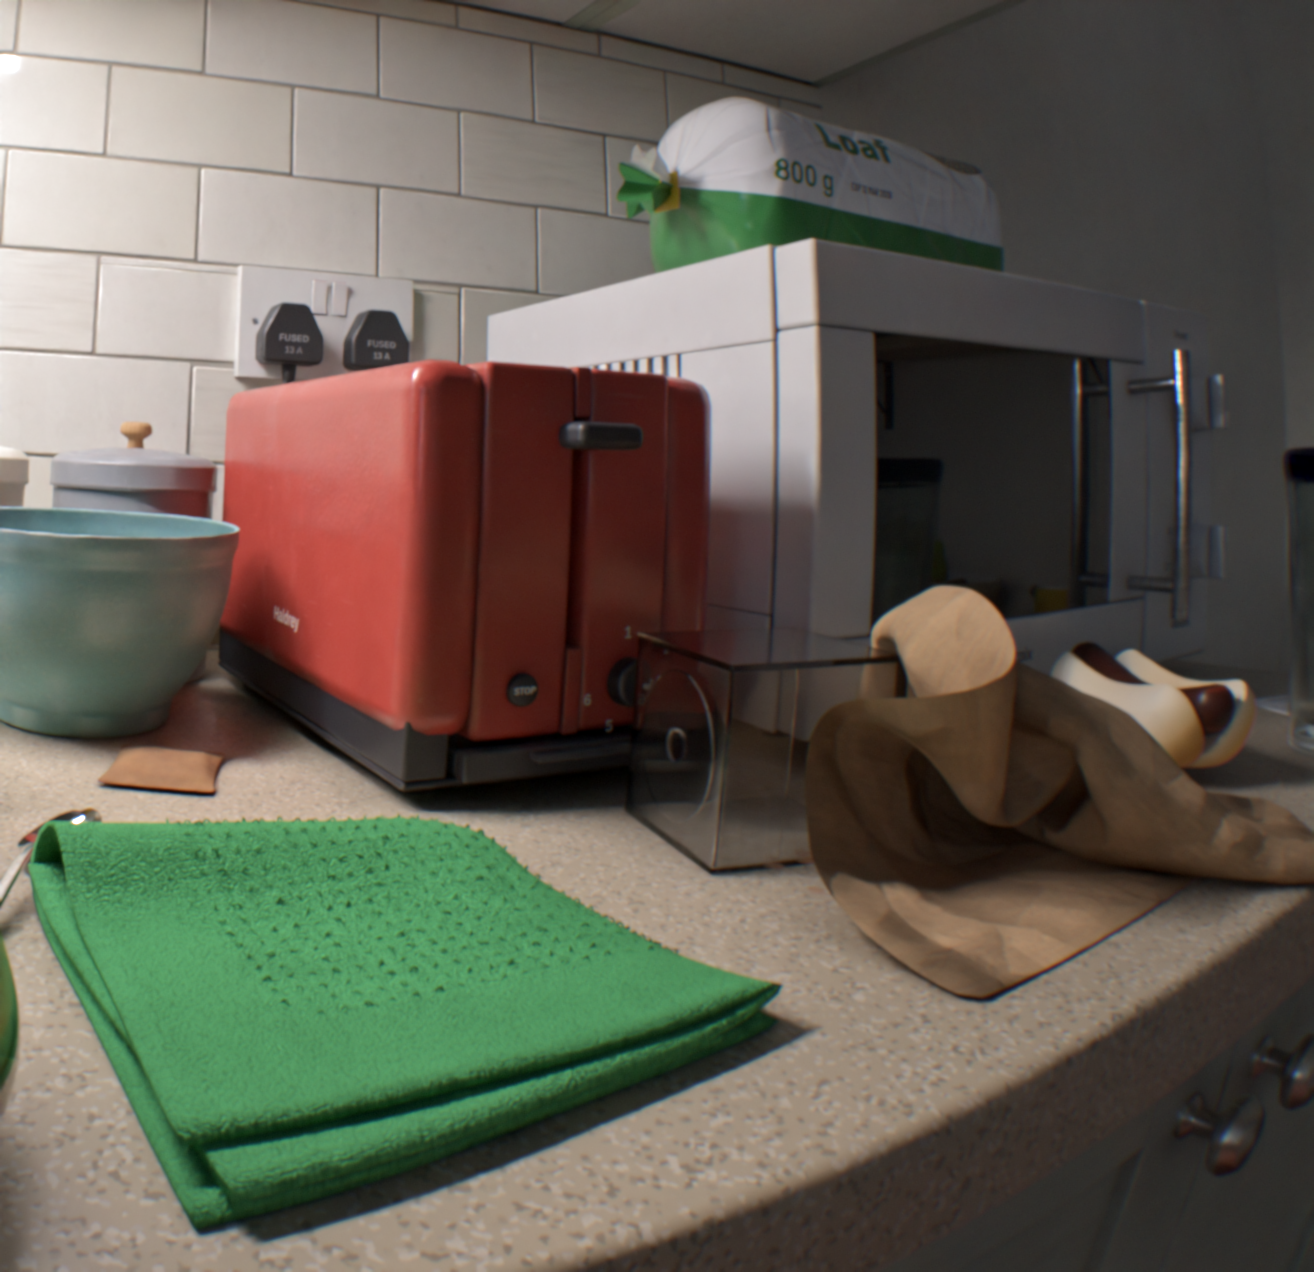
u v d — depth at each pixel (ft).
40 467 2.514
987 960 0.708
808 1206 0.481
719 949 0.842
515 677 1.340
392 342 2.618
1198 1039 0.593
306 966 0.799
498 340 2.497
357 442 1.523
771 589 1.529
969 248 2.031
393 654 1.352
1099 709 0.869
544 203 2.881
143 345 2.596
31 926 0.922
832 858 0.891
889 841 0.962
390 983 0.765
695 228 1.982
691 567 1.439
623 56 2.998
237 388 2.636
